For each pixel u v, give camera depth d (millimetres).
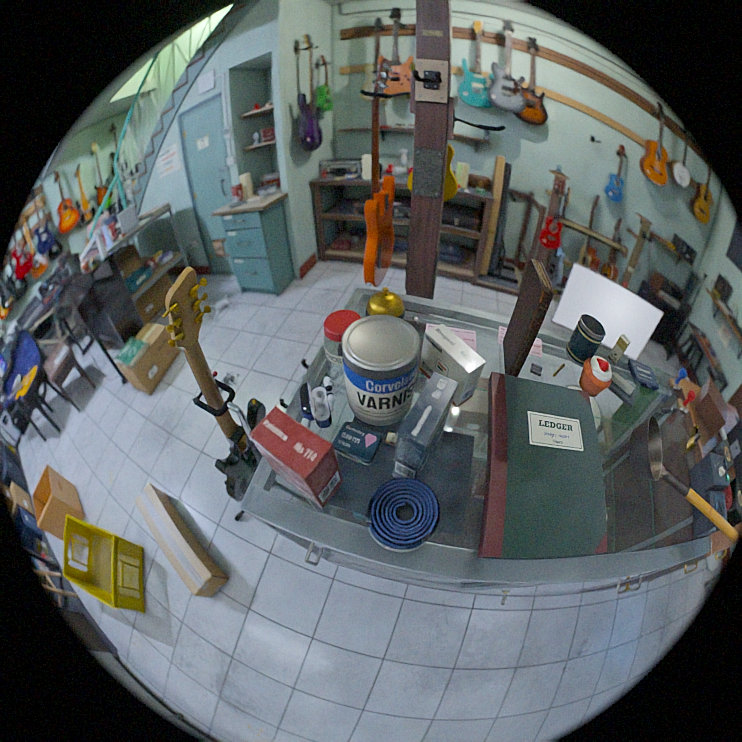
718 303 983
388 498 324
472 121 1624
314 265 2536
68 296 1239
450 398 326
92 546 806
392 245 1249
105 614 546
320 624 854
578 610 766
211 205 1942
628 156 1151
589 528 291
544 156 1622
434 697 601
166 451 1323
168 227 2194
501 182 1688
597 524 292
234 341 1894
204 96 1077
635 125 848
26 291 1055
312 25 840
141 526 1005
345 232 2808
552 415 419
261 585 944
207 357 1801
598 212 1755
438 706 563
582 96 961
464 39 953
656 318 1368
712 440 348
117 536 762
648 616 552
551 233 1831
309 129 1476
